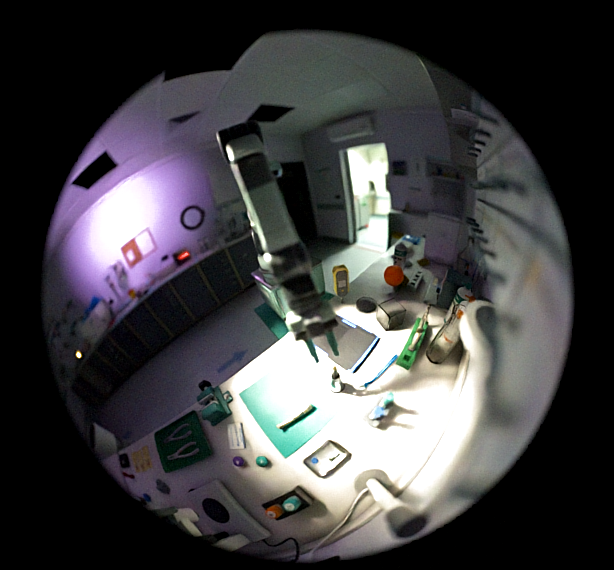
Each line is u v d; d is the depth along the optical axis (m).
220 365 1.539
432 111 0.599
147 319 1.530
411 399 0.323
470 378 0.234
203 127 0.949
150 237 1.547
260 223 0.241
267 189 0.224
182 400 1.173
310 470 0.224
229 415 0.370
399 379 0.382
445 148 0.943
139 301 1.381
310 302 0.284
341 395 0.391
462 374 0.275
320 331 0.287
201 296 2.089
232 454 0.268
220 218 2.224
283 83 0.556
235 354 1.641
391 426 0.283
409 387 0.352
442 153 1.036
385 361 0.441
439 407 0.269
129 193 0.970
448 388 0.298
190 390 1.282
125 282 1.415
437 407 0.272
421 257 0.877
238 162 0.200
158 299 1.605
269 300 0.663
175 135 0.764
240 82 0.386
